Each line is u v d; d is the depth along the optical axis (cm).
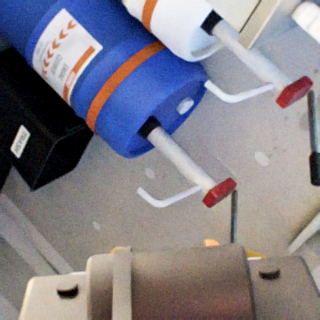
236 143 282.0
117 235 336.7
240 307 19.9
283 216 281.0
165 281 20.3
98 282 20.4
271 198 281.4
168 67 252.7
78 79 257.6
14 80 295.8
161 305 20.0
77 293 23.1
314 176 205.1
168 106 265.2
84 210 343.7
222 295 20.0
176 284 20.2
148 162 310.9
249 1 179.7
